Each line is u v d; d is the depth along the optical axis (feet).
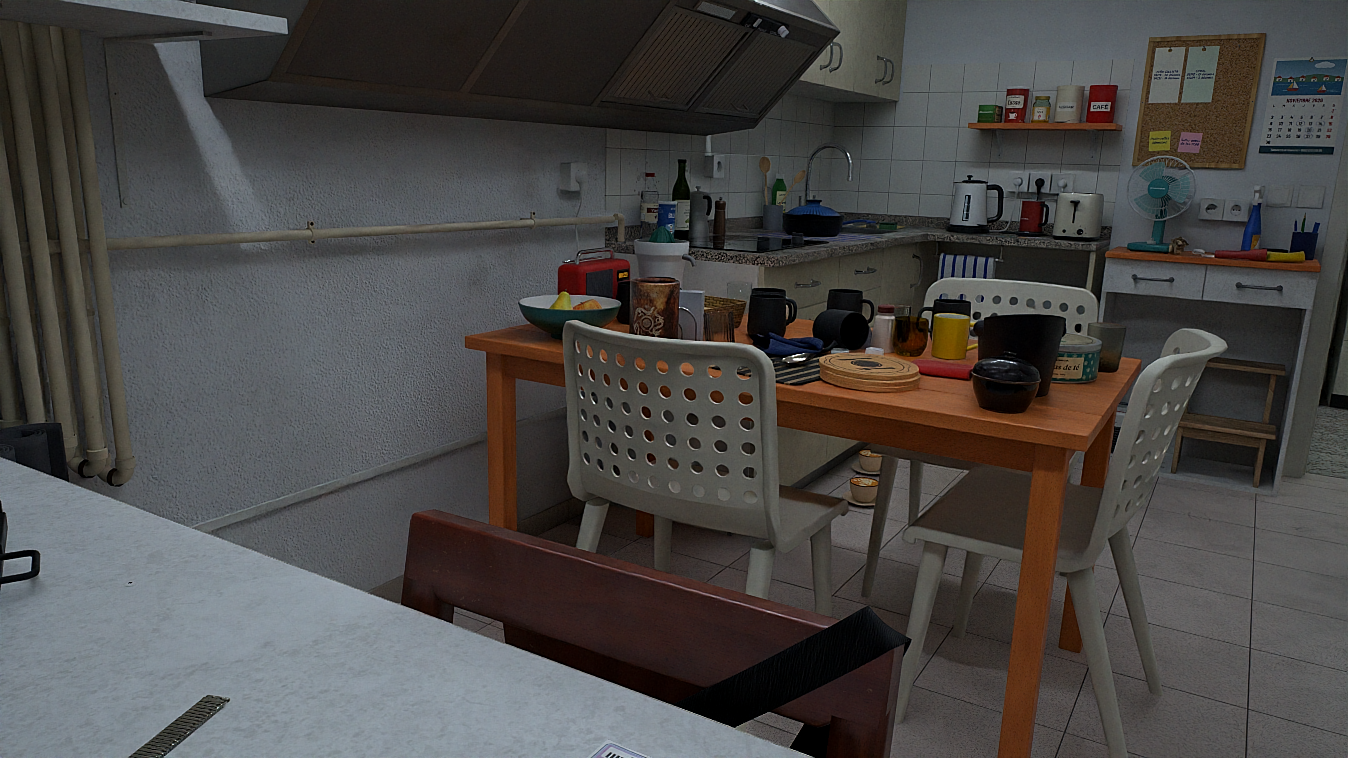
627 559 9.295
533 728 1.954
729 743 1.923
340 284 7.259
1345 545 10.187
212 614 2.393
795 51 10.216
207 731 1.912
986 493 7.061
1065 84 13.041
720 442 9.807
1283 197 11.952
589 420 6.320
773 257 9.106
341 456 7.510
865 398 5.826
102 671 2.120
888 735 1.951
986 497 6.982
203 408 6.439
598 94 8.354
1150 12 12.377
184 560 2.702
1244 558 9.763
